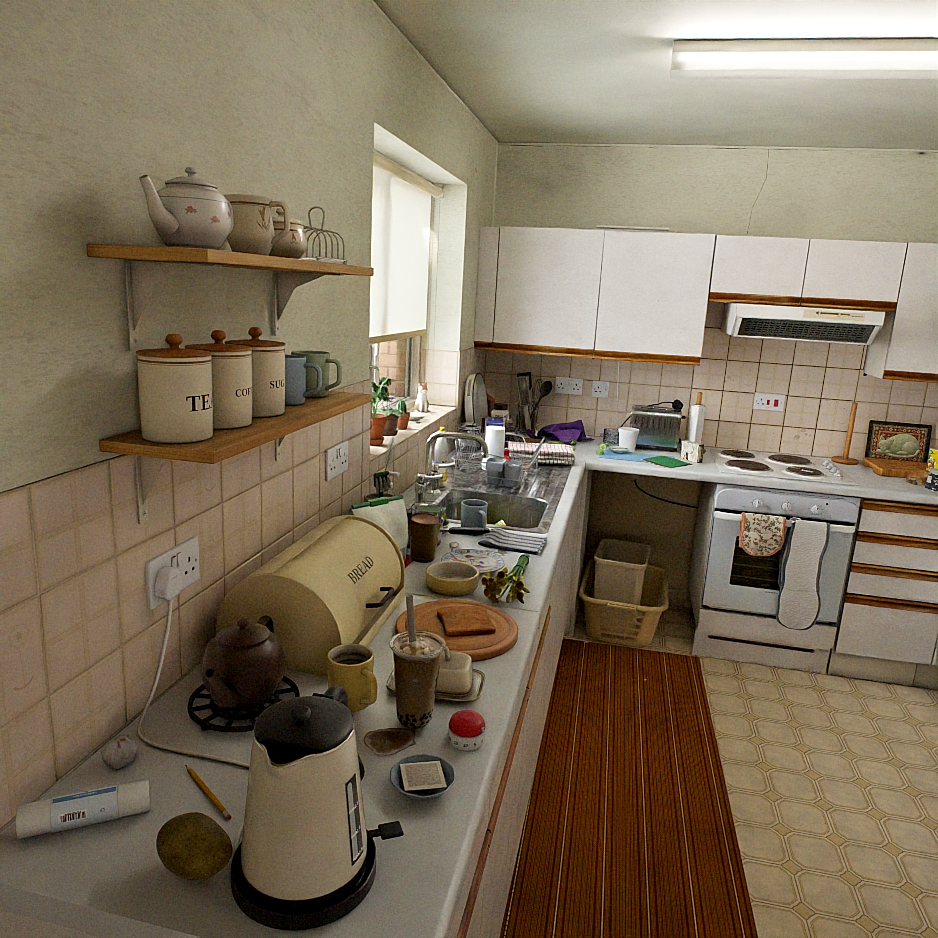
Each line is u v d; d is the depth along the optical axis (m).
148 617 1.245
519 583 1.765
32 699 1.003
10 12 0.865
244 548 1.552
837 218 3.457
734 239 3.291
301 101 1.611
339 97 1.804
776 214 3.511
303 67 1.603
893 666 3.292
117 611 1.163
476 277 3.566
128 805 0.991
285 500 1.722
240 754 1.155
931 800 2.527
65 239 0.988
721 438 3.788
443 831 1.014
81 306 1.030
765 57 2.050
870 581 3.190
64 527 1.032
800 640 3.314
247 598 1.397
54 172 0.957
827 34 1.989
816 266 3.242
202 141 1.269
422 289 3.214
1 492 0.923
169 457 1.058
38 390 0.969
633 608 3.402
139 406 1.087
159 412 1.061
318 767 0.833
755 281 3.310
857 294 3.230
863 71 2.019
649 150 3.571
